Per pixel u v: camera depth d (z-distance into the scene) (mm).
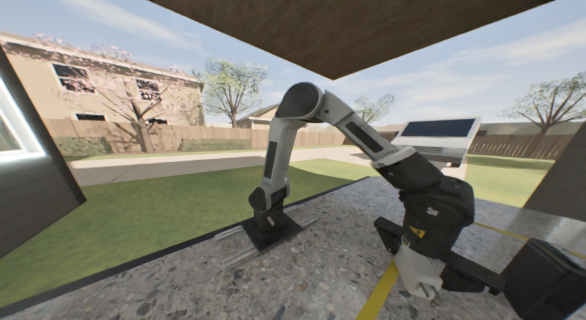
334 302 219
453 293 236
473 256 312
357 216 458
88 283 239
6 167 1119
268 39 2288
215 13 1820
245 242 336
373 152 179
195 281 244
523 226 427
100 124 5611
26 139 1323
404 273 248
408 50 2482
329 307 212
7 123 1230
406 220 204
